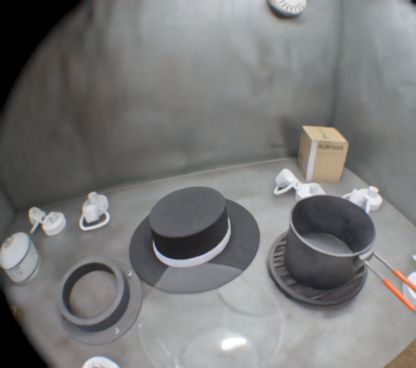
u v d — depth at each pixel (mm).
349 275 311
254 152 671
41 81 324
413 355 435
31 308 249
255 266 389
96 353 228
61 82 356
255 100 579
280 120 639
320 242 407
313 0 435
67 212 484
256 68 526
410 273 354
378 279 353
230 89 539
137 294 326
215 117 570
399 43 353
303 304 327
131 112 481
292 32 488
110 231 442
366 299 323
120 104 459
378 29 388
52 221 415
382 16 353
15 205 442
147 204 522
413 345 444
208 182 600
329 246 399
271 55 515
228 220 454
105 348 239
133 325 282
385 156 523
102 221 466
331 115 686
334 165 584
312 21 478
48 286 301
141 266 370
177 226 360
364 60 482
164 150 571
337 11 469
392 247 414
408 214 480
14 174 400
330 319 301
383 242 427
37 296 275
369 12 382
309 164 582
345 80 580
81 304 288
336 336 276
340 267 288
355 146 624
